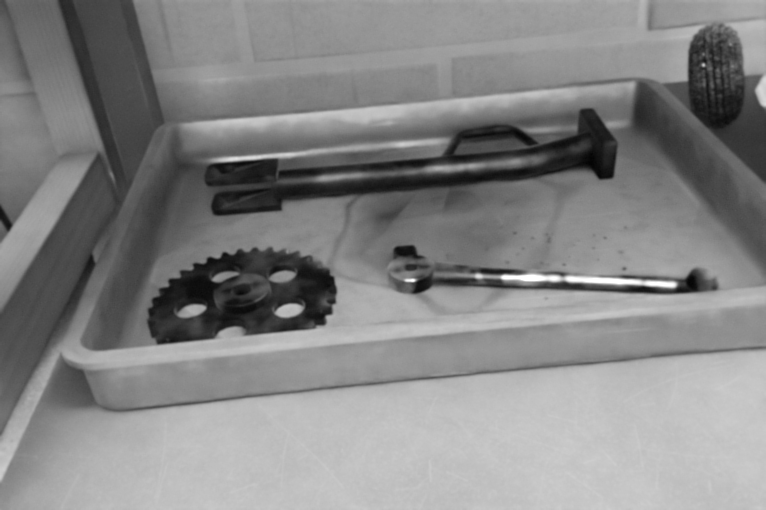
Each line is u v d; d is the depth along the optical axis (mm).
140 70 625
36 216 625
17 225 614
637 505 313
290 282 446
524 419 356
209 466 345
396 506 320
